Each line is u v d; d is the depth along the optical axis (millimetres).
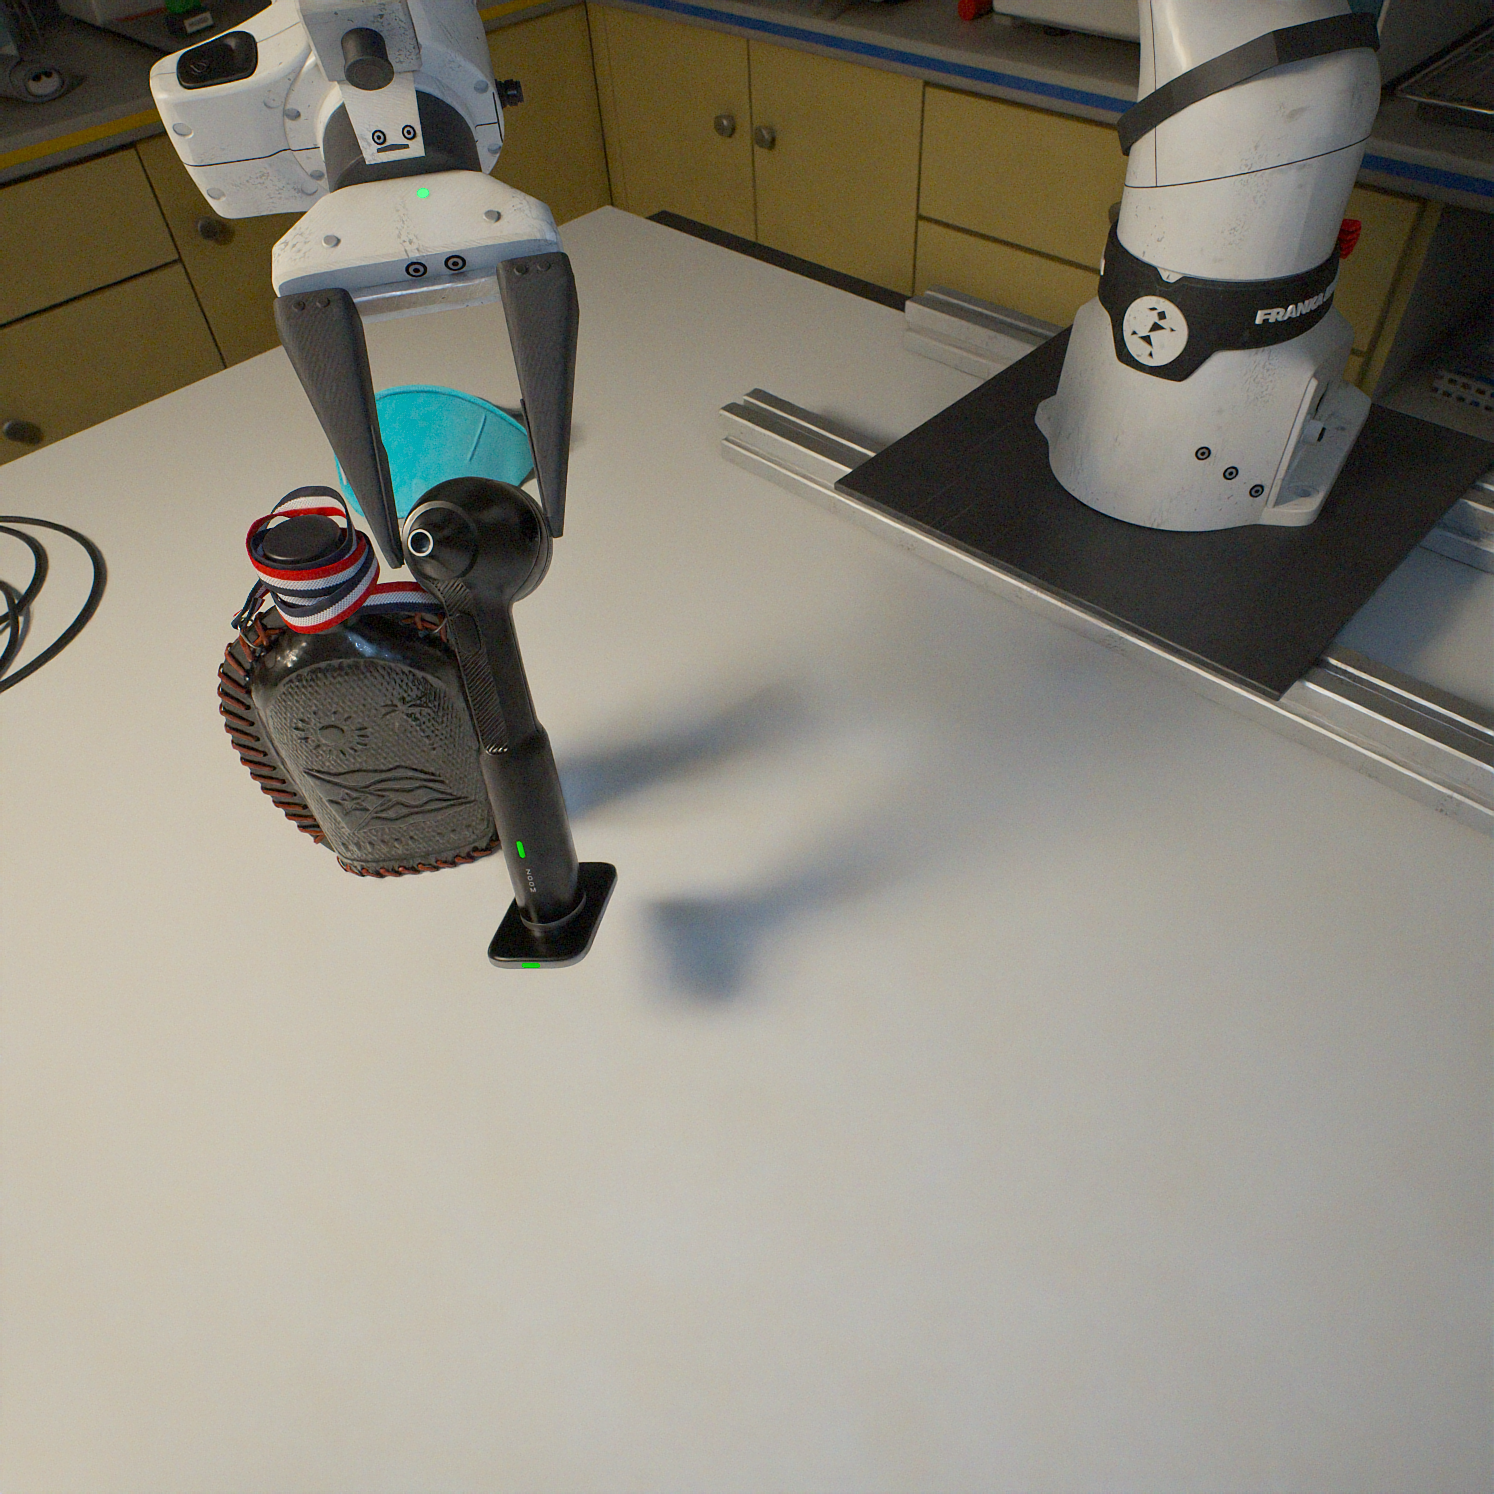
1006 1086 483
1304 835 567
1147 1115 471
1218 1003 505
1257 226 553
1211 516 658
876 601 706
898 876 561
